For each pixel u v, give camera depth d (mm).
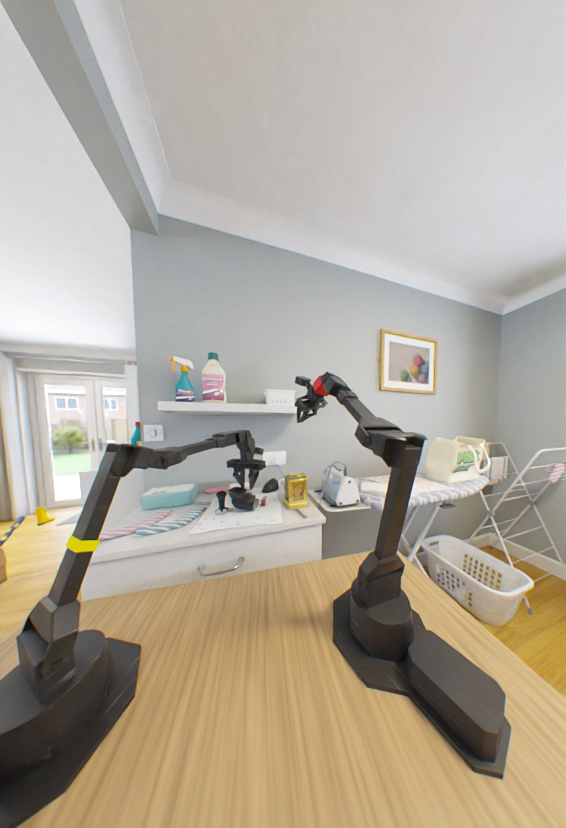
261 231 1019
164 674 329
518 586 1150
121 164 642
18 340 2286
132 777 228
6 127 661
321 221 1009
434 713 275
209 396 898
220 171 803
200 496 951
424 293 1419
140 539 580
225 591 501
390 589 387
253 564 654
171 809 208
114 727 268
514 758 239
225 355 1018
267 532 651
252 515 734
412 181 840
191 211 915
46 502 2737
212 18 488
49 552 1758
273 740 257
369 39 519
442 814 204
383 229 1051
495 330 1702
